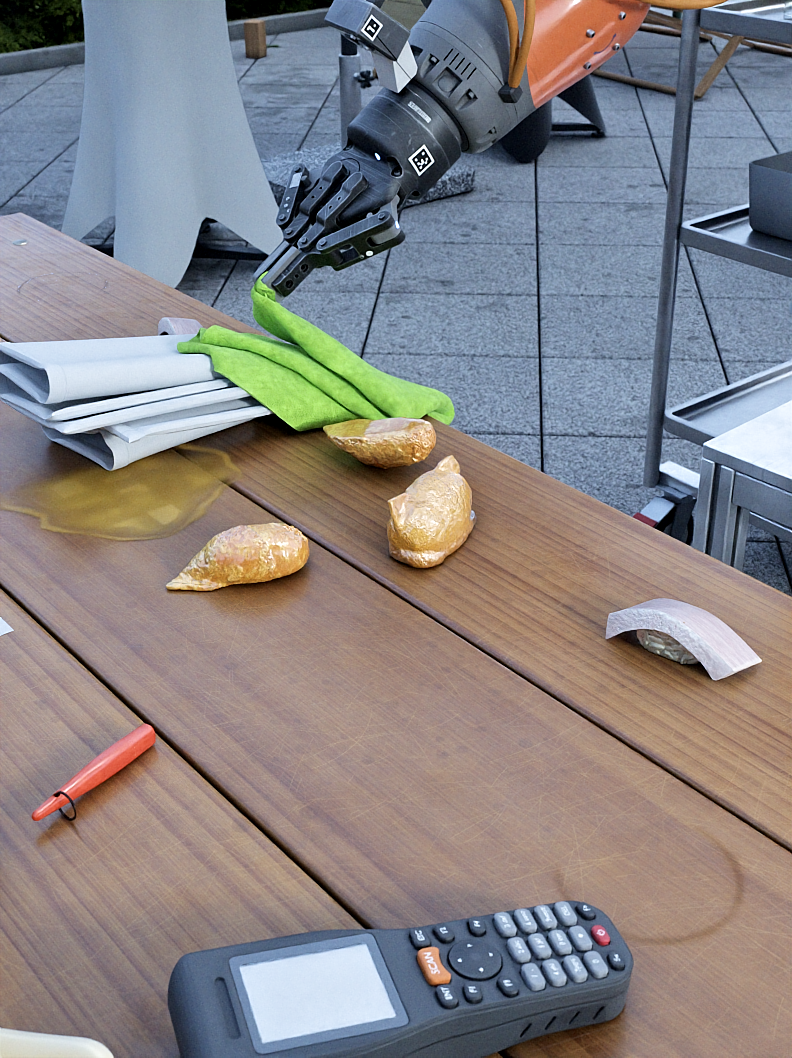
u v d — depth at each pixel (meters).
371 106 1.008
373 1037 0.496
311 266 1.015
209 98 3.402
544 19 0.982
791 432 1.430
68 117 5.189
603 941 0.545
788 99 5.304
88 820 0.647
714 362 3.084
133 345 1.019
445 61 0.985
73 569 0.844
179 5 3.260
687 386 2.972
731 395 2.263
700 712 0.713
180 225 3.418
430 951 0.532
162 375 0.962
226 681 0.742
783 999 0.551
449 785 0.666
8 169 4.559
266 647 0.769
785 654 0.757
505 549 0.859
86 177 3.534
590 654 0.759
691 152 4.645
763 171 1.988
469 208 4.119
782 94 5.379
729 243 1.965
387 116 0.996
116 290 1.275
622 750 0.687
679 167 1.998
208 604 0.808
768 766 0.675
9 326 1.199
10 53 5.878
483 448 0.982
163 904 0.600
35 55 5.917
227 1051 0.486
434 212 4.088
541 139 4.547
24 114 5.237
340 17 0.954
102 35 3.330
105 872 0.617
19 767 0.681
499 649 0.765
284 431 1.010
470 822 0.643
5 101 5.432
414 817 0.646
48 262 1.346
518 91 0.992
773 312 3.347
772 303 3.400
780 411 1.475
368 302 3.441
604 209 4.095
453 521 0.853
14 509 0.910
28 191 4.332
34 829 0.642
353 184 1.001
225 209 3.512
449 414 1.072
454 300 3.446
